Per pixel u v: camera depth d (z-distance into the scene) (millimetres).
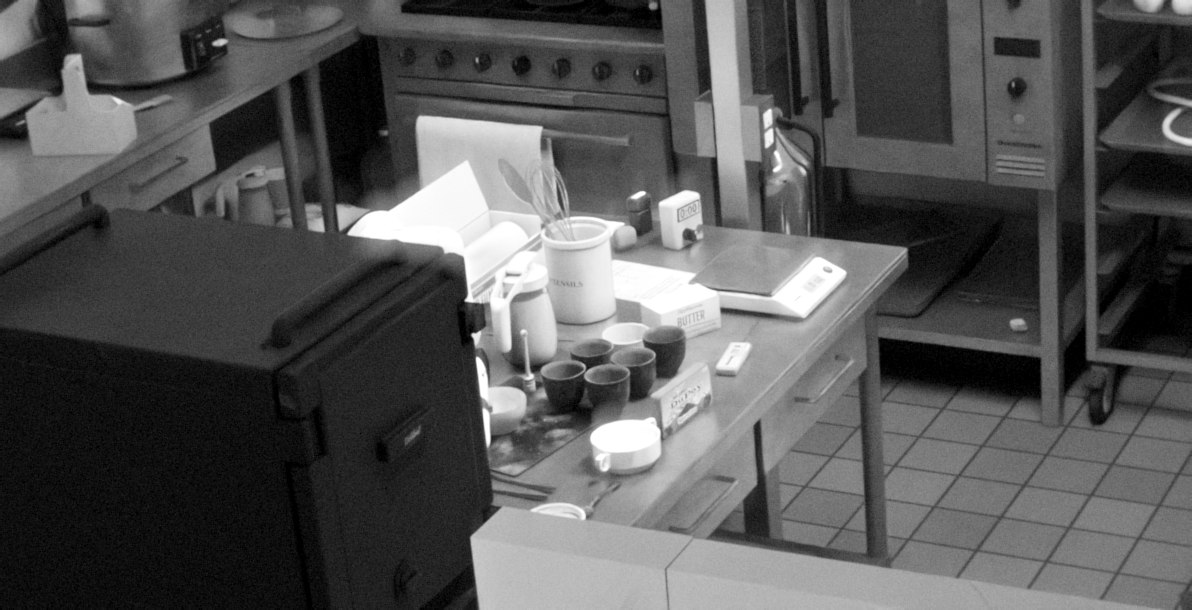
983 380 6045
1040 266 5620
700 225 4661
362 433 3129
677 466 3808
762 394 4027
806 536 5391
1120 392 5912
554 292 4351
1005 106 5419
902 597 1145
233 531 3133
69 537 3294
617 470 3792
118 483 3203
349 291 3205
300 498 3055
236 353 3048
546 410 4029
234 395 3039
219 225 3481
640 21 6003
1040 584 5102
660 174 6041
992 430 5787
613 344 4160
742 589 1174
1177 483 5455
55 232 3425
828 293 4363
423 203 4455
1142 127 5594
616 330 4227
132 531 3227
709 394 3993
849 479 5623
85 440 3201
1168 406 5817
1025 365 6103
